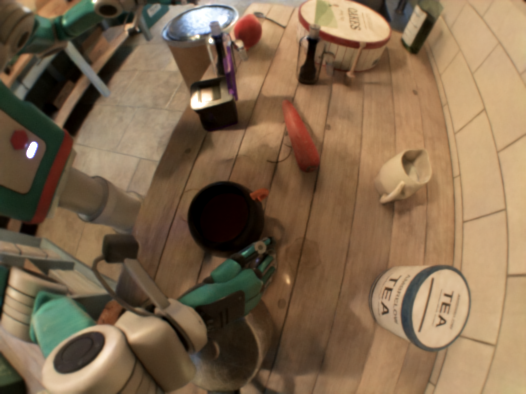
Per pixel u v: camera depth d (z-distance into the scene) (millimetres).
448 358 222
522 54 148
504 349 132
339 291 298
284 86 417
